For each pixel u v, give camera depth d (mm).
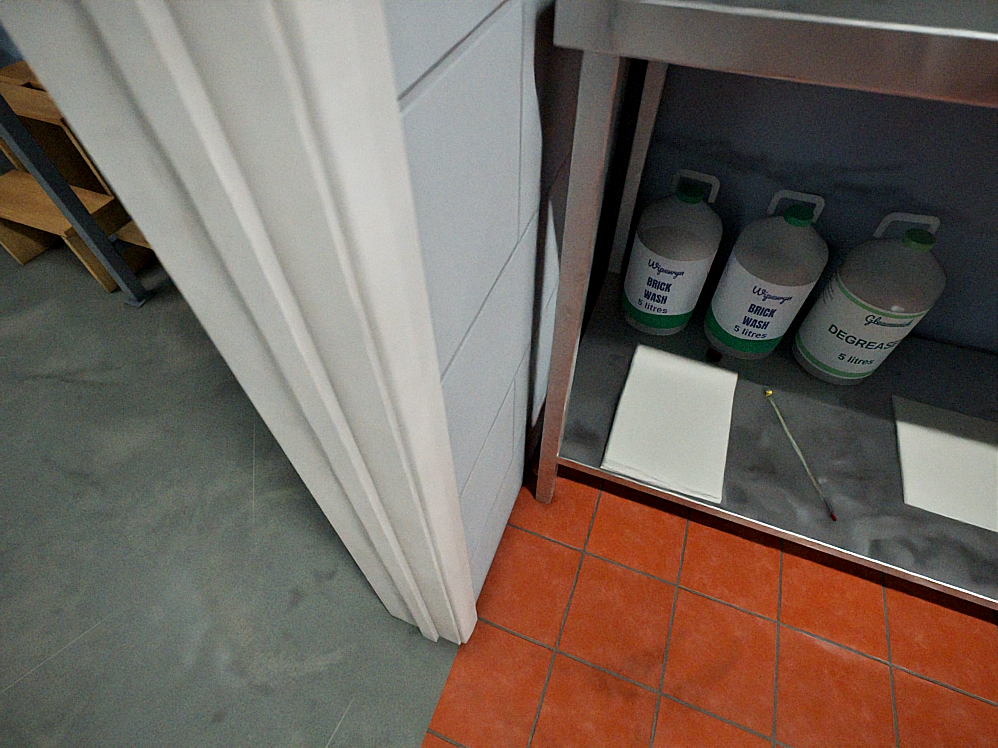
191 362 1361
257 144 219
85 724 874
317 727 869
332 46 192
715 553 1048
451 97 318
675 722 871
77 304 1495
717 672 917
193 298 340
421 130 295
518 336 692
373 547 647
